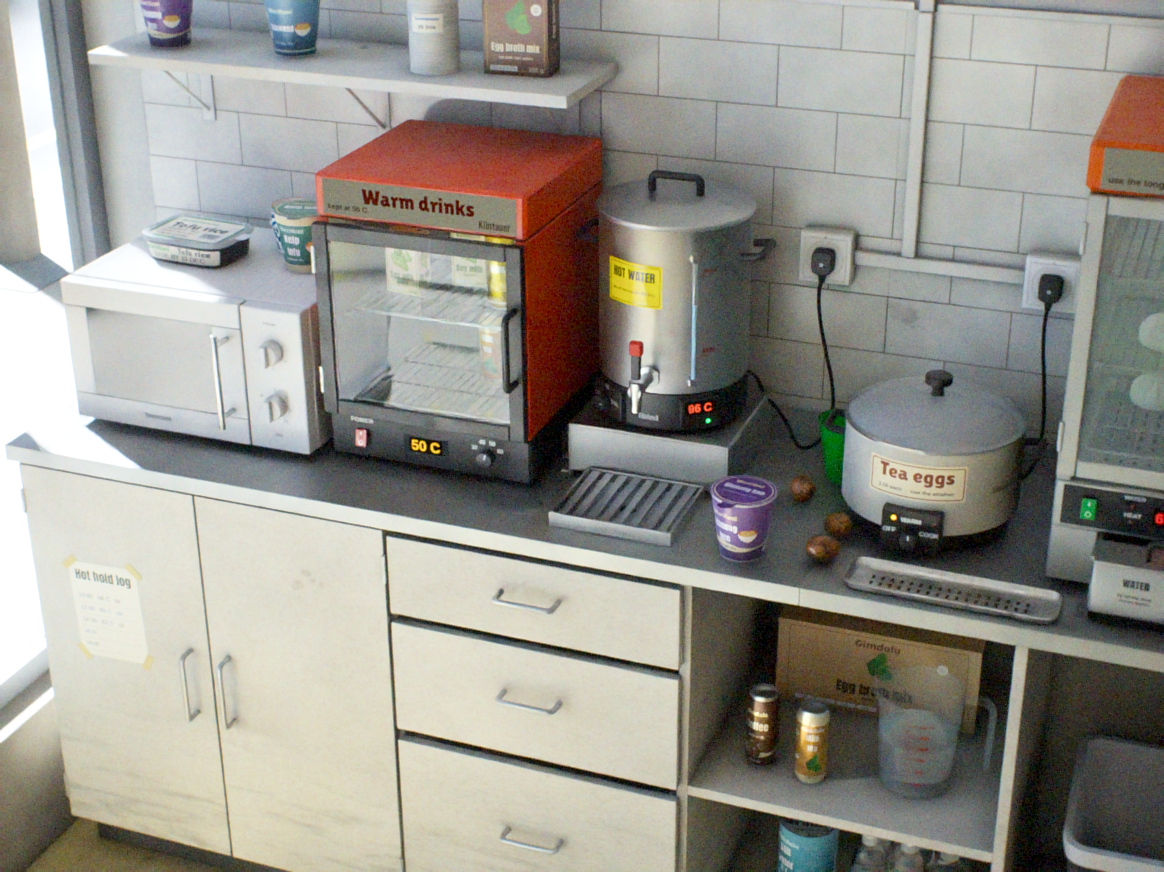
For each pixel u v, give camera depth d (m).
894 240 2.912
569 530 2.798
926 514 2.666
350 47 3.073
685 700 2.814
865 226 2.921
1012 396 2.945
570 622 2.812
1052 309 2.827
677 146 2.984
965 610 2.572
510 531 2.796
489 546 2.806
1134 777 2.941
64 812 3.517
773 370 3.083
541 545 2.769
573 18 2.961
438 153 2.914
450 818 3.068
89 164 3.396
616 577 2.752
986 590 2.616
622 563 2.728
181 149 3.344
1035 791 3.159
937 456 2.635
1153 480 2.489
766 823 3.352
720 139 2.952
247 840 3.267
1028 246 2.836
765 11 2.840
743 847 3.289
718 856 3.158
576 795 2.947
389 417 2.937
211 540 3.012
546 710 2.856
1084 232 2.385
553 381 2.940
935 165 2.839
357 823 3.149
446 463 2.957
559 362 2.954
